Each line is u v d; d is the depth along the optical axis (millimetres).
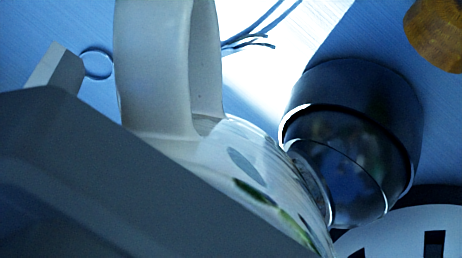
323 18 596
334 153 560
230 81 656
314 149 567
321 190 565
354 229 688
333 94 578
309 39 611
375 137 563
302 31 608
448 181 665
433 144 645
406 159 581
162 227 93
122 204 92
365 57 609
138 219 91
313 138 569
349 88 579
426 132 639
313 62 624
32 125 94
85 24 656
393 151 568
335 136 562
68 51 166
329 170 559
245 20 615
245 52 634
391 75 598
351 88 579
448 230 632
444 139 639
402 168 576
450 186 663
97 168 95
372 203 566
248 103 666
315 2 589
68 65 157
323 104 577
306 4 592
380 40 596
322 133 567
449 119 625
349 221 575
